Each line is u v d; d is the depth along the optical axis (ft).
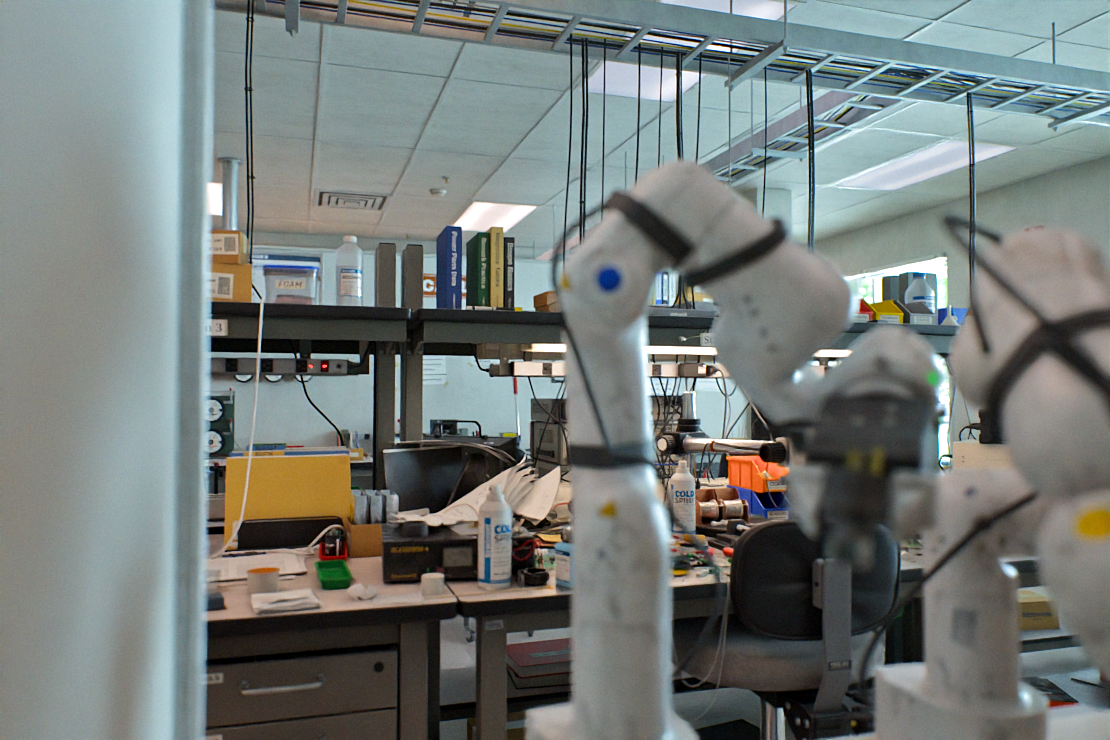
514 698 8.775
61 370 1.122
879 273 24.351
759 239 2.078
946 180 19.557
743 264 2.092
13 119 0.929
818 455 1.787
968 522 2.435
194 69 2.209
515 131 15.960
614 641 2.080
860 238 25.169
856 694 5.657
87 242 1.250
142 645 1.714
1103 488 1.533
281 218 23.822
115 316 1.440
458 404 18.088
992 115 15.025
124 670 1.541
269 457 6.695
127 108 1.522
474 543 5.387
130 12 1.540
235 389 16.729
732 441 7.105
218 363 7.110
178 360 2.168
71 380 1.171
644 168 18.548
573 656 2.181
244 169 18.661
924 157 17.635
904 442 1.740
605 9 8.146
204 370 2.185
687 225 2.112
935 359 2.138
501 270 7.345
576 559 2.149
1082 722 3.026
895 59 9.174
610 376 2.520
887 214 23.224
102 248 1.343
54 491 1.095
